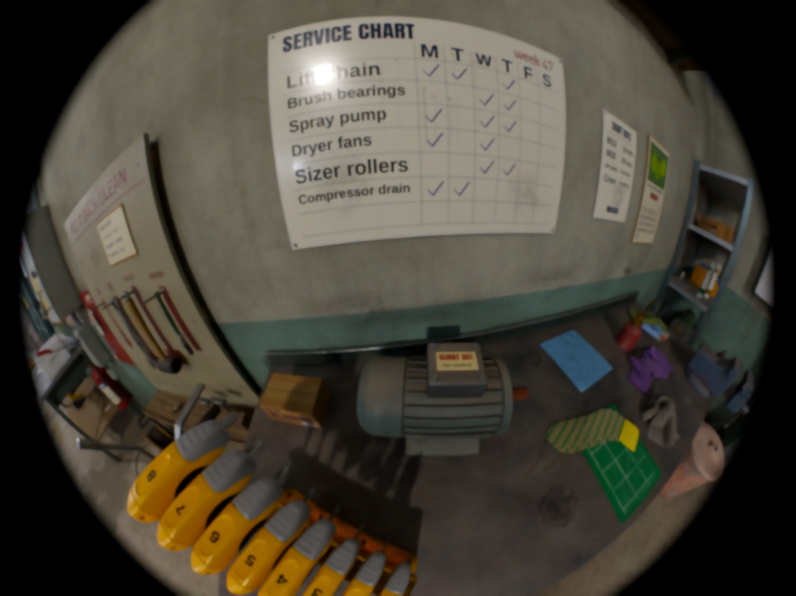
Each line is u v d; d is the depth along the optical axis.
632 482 0.128
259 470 0.262
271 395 0.357
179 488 0.066
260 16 0.128
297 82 0.221
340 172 0.314
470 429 0.260
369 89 0.247
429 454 0.306
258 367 0.540
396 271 0.430
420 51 0.214
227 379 0.508
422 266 0.430
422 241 0.403
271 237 0.360
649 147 0.276
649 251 0.503
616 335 0.481
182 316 0.375
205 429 0.117
